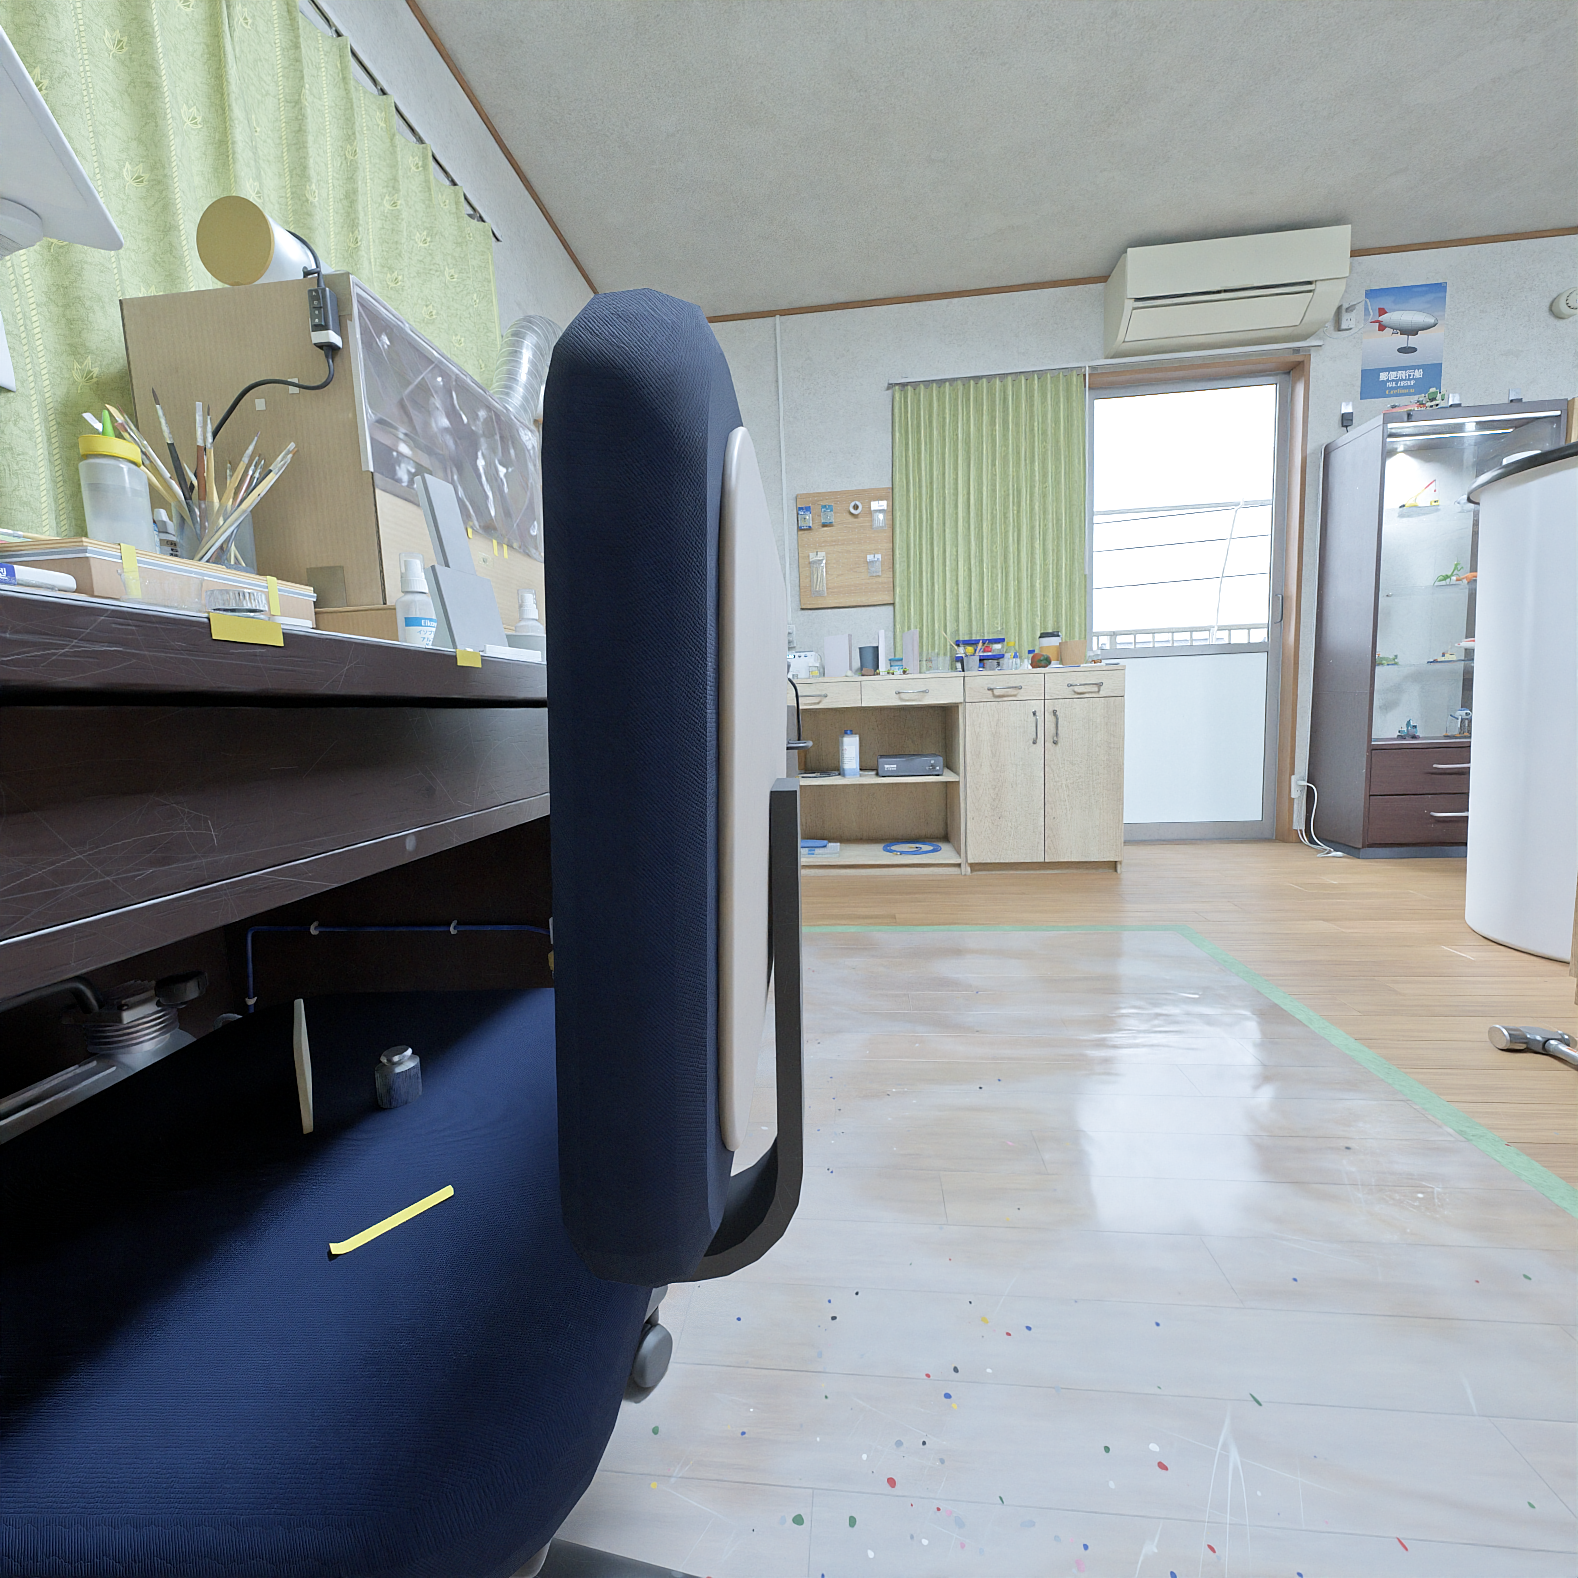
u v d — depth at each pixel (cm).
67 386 83.2
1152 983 154.9
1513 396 266.4
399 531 82.8
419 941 87.3
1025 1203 88.5
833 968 171.3
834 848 278.8
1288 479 284.4
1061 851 252.8
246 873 24.7
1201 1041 128.1
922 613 293.1
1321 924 189.5
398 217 139.9
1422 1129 100.2
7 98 41.7
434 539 42.7
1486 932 172.3
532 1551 22.3
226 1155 36.8
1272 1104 107.7
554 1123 39.2
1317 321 258.0
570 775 16.2
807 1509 55.6
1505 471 158.6
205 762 23.2
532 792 46.1
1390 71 189.7
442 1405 23.5
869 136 204.5
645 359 15.4
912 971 167.4
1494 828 168.6
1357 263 267.4
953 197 230.5
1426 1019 133.2
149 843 21.3
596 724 15.9
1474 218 251.0
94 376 83.6
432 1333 26.1
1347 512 260.4
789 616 304.2
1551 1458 57.1
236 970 90.5
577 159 208.8
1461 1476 56.1
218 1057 49.0
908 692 248.7
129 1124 40.7
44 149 45.5
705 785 17.3
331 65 126.4
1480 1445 58.3
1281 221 248.6
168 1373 25.0
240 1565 20.2
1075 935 188.4
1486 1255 77.7
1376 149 217.0
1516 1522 52.9
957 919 206.4
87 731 19.7
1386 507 273.8
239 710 24.5
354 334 77.2
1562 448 147.4
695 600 16.4
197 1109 41.8
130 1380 24.8
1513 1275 74.9
